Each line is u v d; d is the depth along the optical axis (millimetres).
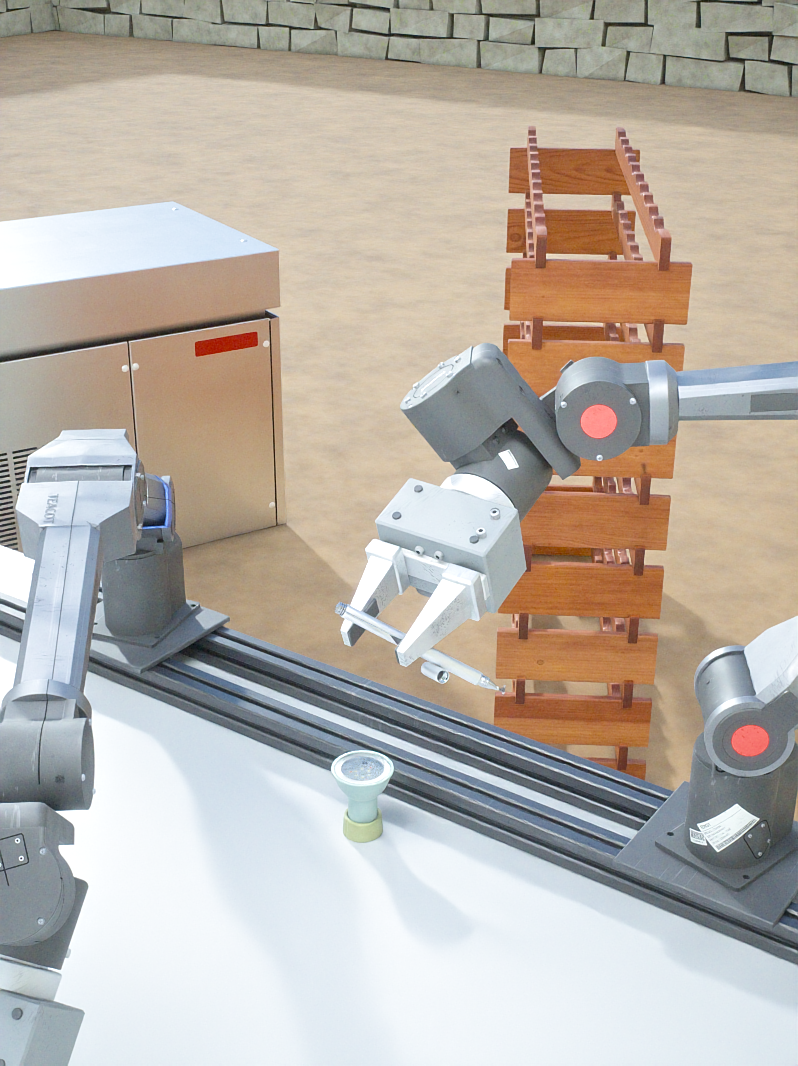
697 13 10174
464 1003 1007
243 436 3402
